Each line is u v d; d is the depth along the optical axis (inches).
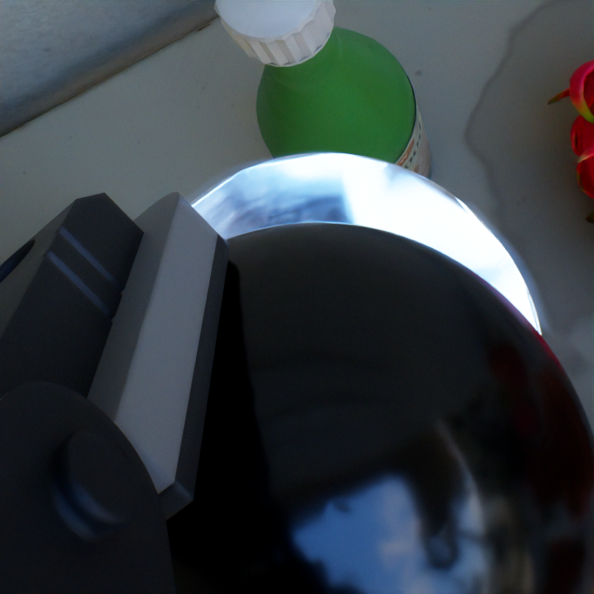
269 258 3.48
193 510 2.85
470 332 3.24
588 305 15.24
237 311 3.26
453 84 16.88
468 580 2.74
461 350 3.15
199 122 17.90
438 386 3.00
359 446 2.82
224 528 2.79
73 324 2.68
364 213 5.98
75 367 2.55
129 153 18.07
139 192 17.78
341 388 2.94
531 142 16.23
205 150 17.70
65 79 19.94
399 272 3.40
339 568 2.69
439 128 16.70
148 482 2.10
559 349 15.15
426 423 2.90
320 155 6.04
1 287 2.93
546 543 2.93
